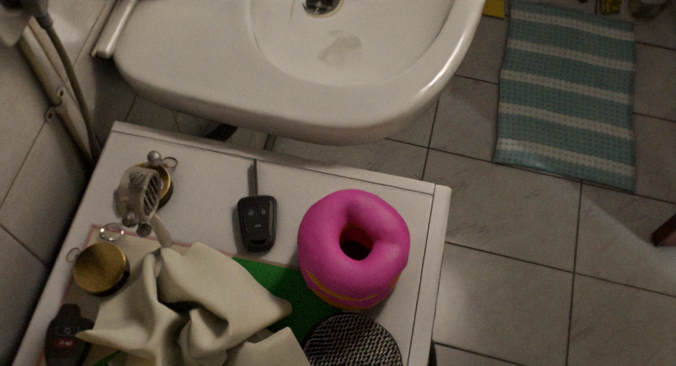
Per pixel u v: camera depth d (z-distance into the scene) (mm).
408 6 849
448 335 1475
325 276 556
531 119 1726
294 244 649
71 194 717
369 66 806
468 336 1475
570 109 1746
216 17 724
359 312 618
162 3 731
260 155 694
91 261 617
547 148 1688
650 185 1656
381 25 848
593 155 1681
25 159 616
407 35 819
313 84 688
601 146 1693
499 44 1847
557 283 1535
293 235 653
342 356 578
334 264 557
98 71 716
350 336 588
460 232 1589
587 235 1592
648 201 1636
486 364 1449
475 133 1715
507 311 1503
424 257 649
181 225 656
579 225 1603
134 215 508
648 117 1747
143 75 687
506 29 1871
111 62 741
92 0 670
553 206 1624
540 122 1723
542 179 1657
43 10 534
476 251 1567
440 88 695
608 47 1838
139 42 706
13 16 522
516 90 1764
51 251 702
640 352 1467
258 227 642
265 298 589
